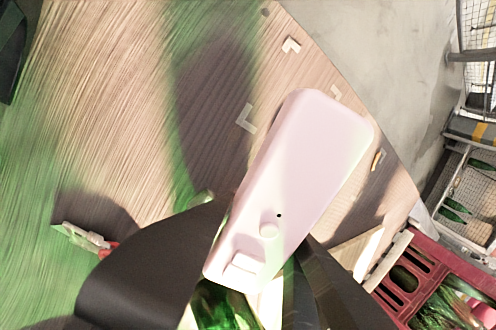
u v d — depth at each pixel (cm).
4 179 14.7
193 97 20.3
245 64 21.2
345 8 92.8
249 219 8.5
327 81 26.3
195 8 17.0
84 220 19.7
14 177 15.0
